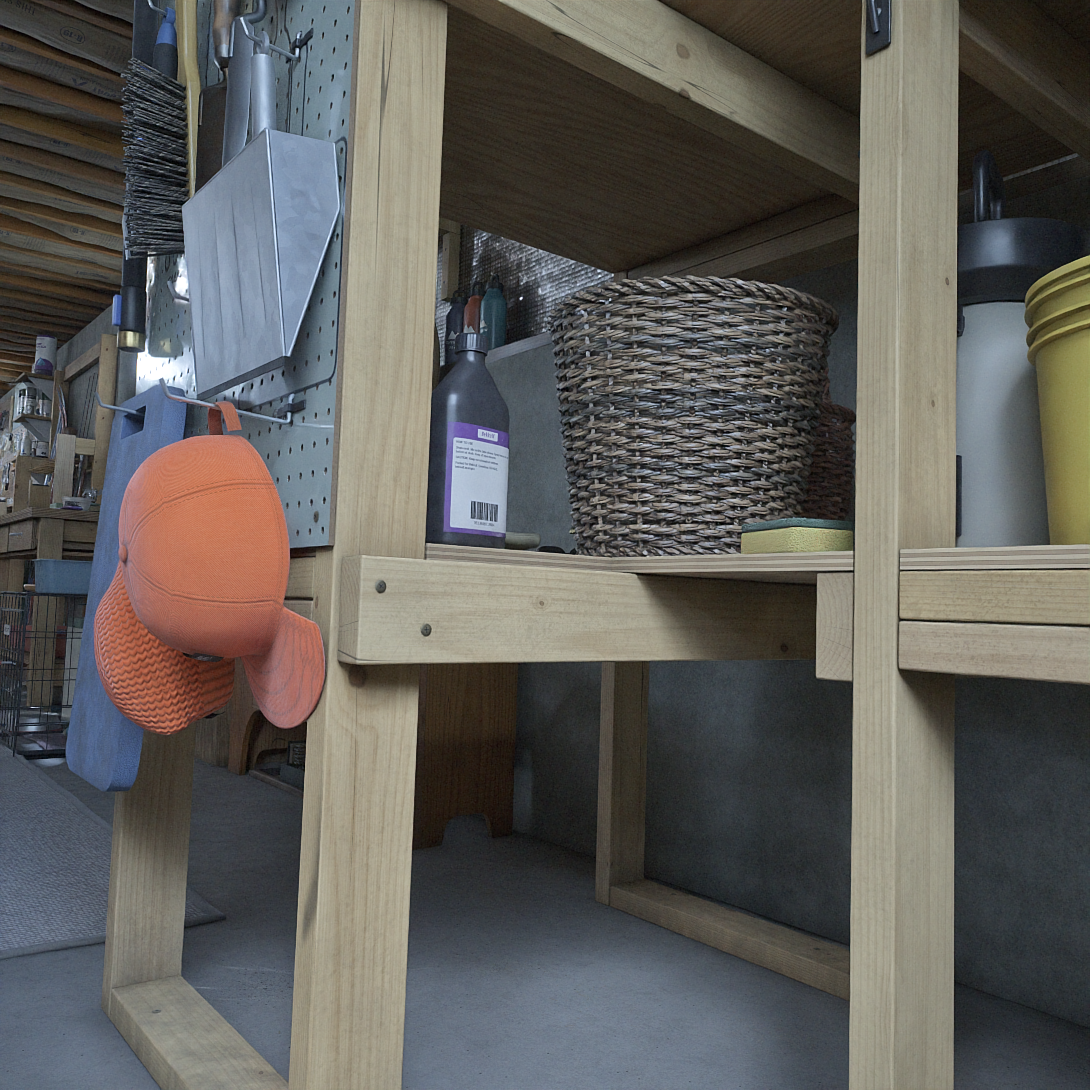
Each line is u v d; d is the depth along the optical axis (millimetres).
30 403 6486
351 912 801
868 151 780
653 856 1928
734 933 1508
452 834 2236
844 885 1584
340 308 813
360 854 808
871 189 775
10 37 3063
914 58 774
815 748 1646
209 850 2025
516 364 2417
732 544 1004
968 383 967
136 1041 1118
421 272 864
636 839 1783
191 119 1088
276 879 1833
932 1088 741
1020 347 953
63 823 2192
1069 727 1327
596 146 1337
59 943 1447
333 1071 787
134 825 1237
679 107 1056
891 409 747
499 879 1883
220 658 807
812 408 1069
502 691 2245
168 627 775
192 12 1099
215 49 1024
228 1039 1084
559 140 1323
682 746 1887
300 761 2760
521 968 1425
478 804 2194
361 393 823
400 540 842
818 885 1623
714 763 1820
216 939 1503
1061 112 1042
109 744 1022
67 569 3143
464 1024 1229
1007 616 666
